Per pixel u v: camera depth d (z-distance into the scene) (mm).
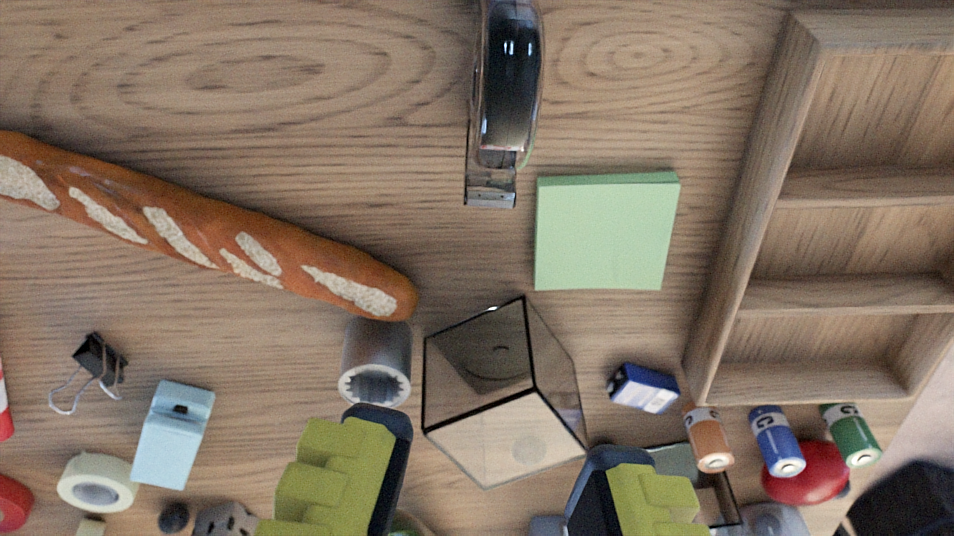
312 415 516
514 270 426
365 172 374
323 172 373
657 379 488
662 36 329
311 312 444
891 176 367
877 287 419
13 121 347
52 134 352
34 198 353
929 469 1926
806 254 417
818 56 298
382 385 451
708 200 396
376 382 451
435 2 315
